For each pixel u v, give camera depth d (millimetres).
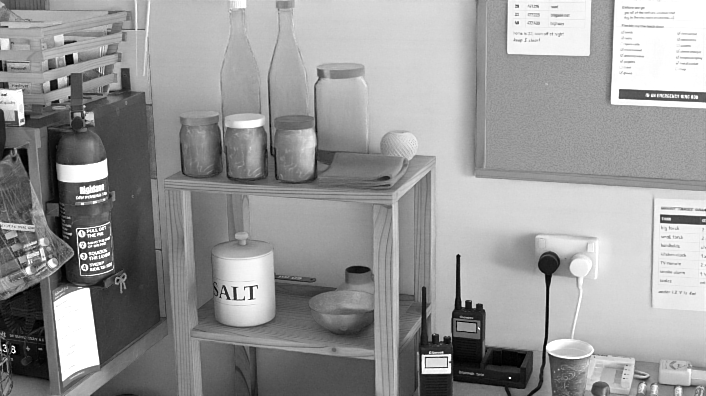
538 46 2021
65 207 1956
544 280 2142
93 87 2160
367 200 1873
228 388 2427
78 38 2226
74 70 2079
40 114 2022
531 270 2145
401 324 2055
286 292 2233
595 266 2077
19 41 2107
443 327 2232
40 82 1982
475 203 2146
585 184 2070
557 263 2082
